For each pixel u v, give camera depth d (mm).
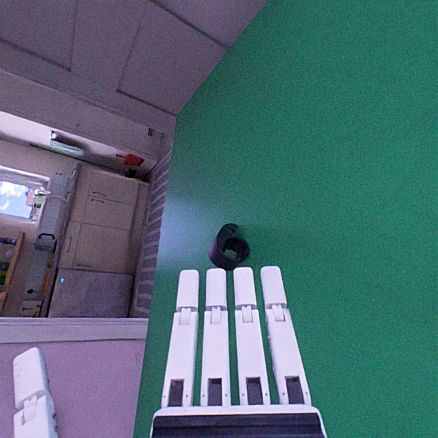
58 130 2908
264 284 180
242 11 826
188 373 139
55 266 2770
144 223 3405
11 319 920
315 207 230
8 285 2812
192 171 492
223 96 443
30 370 146
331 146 229
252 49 390
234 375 274
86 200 3335
